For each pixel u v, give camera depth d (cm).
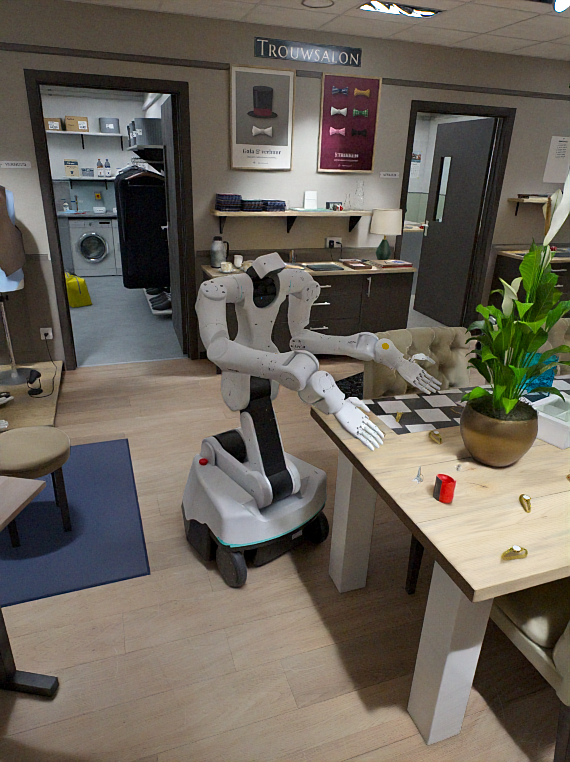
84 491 273.1
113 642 188.5
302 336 220.6
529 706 170.3
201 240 427.2
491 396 165.7
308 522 222.4
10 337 407.7
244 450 240.9
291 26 386.8
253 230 438.1
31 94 352.0
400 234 454.3
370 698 171.4
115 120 739.7
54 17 341.4
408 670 181.3
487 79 454.4
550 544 130.0
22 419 326.7
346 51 407.7
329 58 405.6
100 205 799.1
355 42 407.6
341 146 434.3
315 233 457.0
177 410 367.4
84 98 739.9
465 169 531.1
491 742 159.2
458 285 559.0
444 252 578.0
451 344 233.1
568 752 139.2
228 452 235.6
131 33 358.3
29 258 389.1
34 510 257.1
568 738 137.5
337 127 427.3
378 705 169.2
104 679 174.9
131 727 160.4
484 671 181.8
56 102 731.0
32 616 198.3
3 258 346.7
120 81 365.8
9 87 347.7
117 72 364.2
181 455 310.8
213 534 211.7
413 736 160.3
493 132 489.4
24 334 410.3
